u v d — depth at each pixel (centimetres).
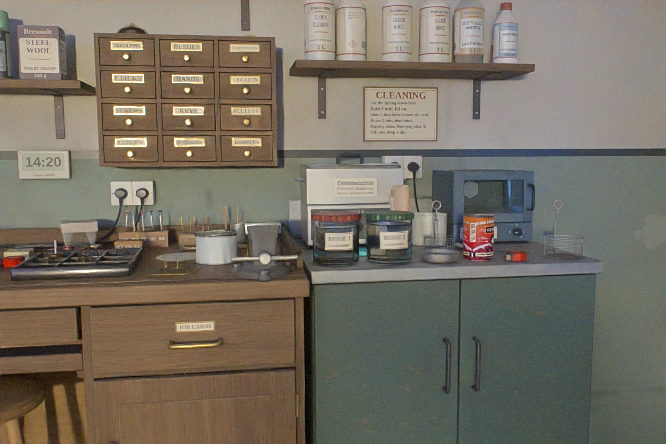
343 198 173.1
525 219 183.0
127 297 127.7
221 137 174.3
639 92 211.8
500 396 154.5
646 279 219.7
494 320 152.0
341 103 196.5
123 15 183.7
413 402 151.0
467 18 185.2
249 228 130.4
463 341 151.4
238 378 134.5
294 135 195.2
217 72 172.2
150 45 168.7
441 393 151.9
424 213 187.3
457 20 187.3
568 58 206.6
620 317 219.7
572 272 152.2
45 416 187.6
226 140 174.5
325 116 195.5
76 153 185.6
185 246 181.4
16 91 175.1
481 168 205.8
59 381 187.1
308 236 172.7
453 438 153.7
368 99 196.9
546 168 209.4
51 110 183.4
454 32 189.3
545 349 155.0
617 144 212.6
